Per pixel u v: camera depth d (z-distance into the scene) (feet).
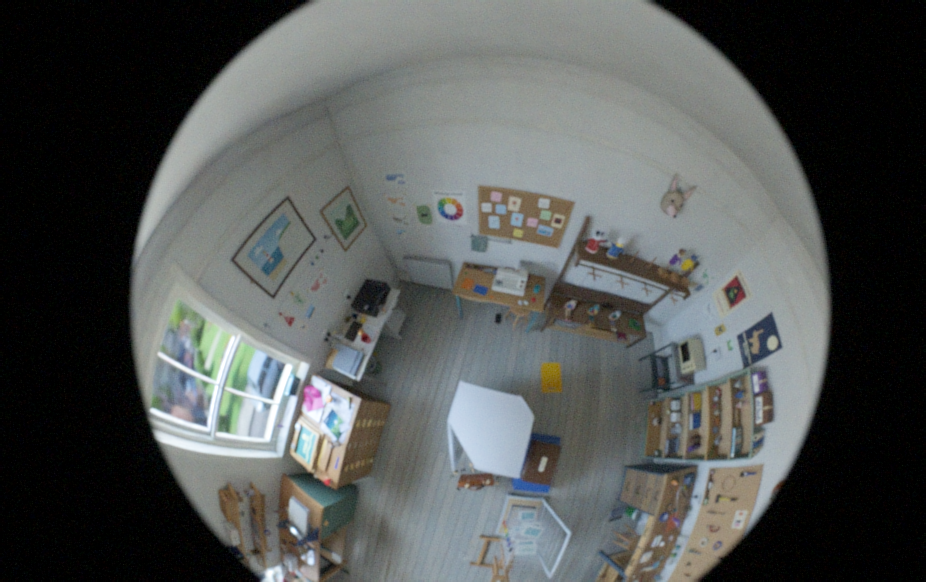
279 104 0.962
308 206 4.220
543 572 3.131
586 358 8.613
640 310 7.701
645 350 8.615
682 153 2.317
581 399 7.640
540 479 5.020
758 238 2.106
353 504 4.621
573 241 6.161
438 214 6.582
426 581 2.826
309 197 4.127
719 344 4.208
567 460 6.303
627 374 8.045
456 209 6.248
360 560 2.977
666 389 6.487
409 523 4.777
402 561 3.459
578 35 0.528
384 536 4.190
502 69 2.224
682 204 3.282
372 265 8.373
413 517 4.970
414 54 1.357
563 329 9.001
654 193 3.657
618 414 7.096
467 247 7.757
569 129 3.230
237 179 1.644
